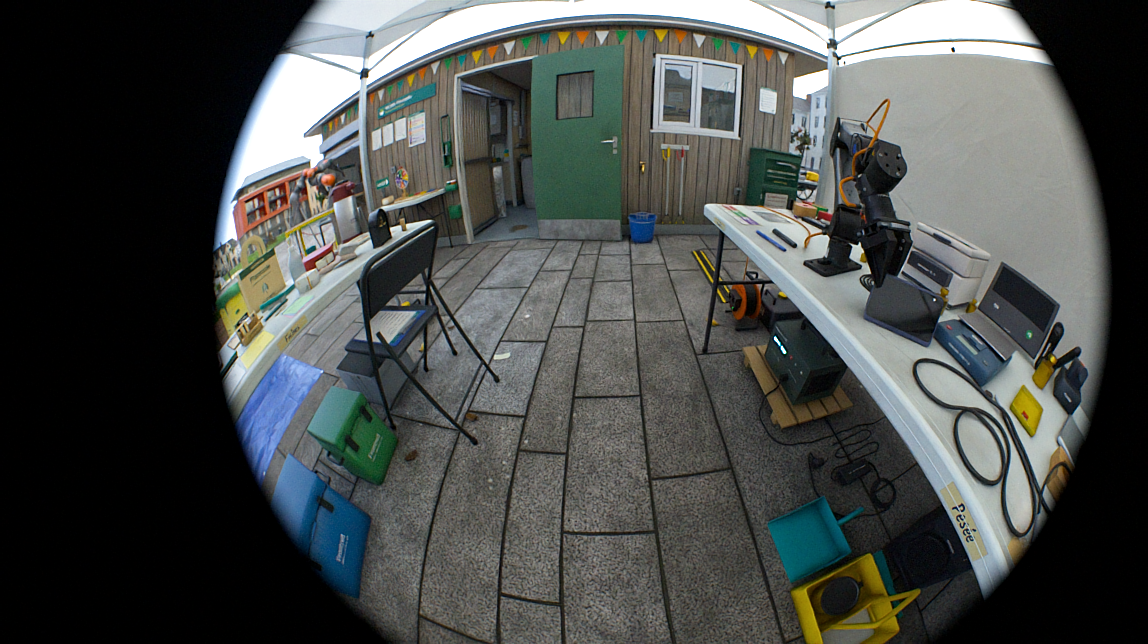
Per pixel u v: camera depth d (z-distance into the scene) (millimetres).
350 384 715
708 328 1332
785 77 2332
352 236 790
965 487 108
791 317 1568
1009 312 300
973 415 181
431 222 715
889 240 338
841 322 398
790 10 895
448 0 589
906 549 337
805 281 529
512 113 3796
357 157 2332
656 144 2628
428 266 810
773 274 610
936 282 447
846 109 1107
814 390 997
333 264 506
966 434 163
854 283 534
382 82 1444
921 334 331
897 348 330
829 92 1135
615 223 2779
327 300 390
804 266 600
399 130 1915
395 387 861
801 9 885
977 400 199
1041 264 243
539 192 2634
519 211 4241
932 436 183
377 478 471
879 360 311
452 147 2236
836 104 1175
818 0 834
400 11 472
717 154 2746
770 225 914
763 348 1353
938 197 682
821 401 1027
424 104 1874
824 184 1405
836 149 577
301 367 689
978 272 392
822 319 434
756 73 2307
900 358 309
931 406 220
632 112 2430
